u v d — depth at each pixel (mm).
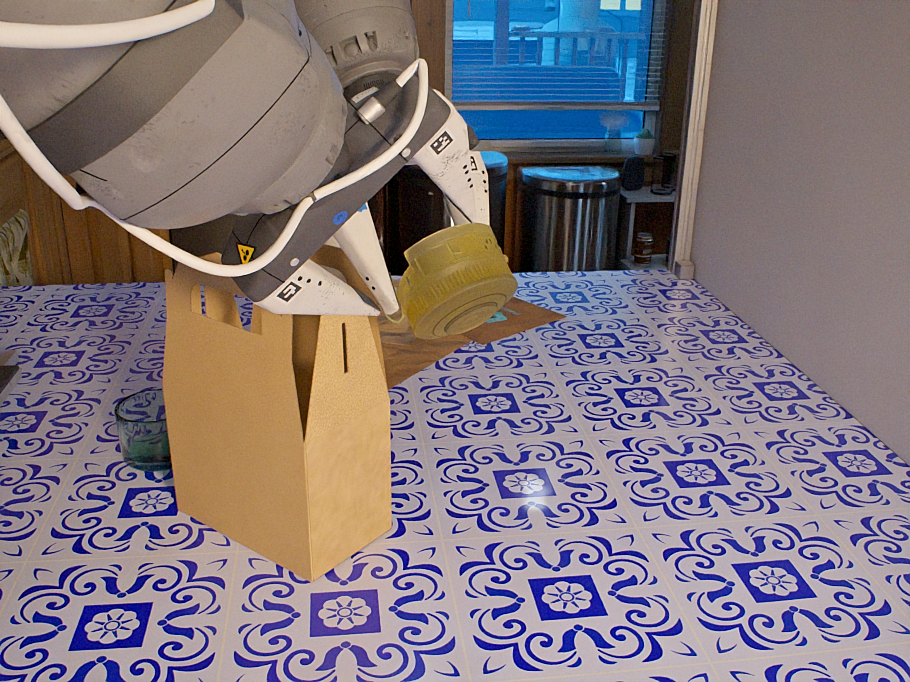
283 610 759
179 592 778
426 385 1179
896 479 974
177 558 823
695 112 1524
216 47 294
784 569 822
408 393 1156
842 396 1137
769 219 1317
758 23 1323
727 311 1459
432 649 719
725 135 1456
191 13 266
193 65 293
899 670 699
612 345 1317
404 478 963
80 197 325
